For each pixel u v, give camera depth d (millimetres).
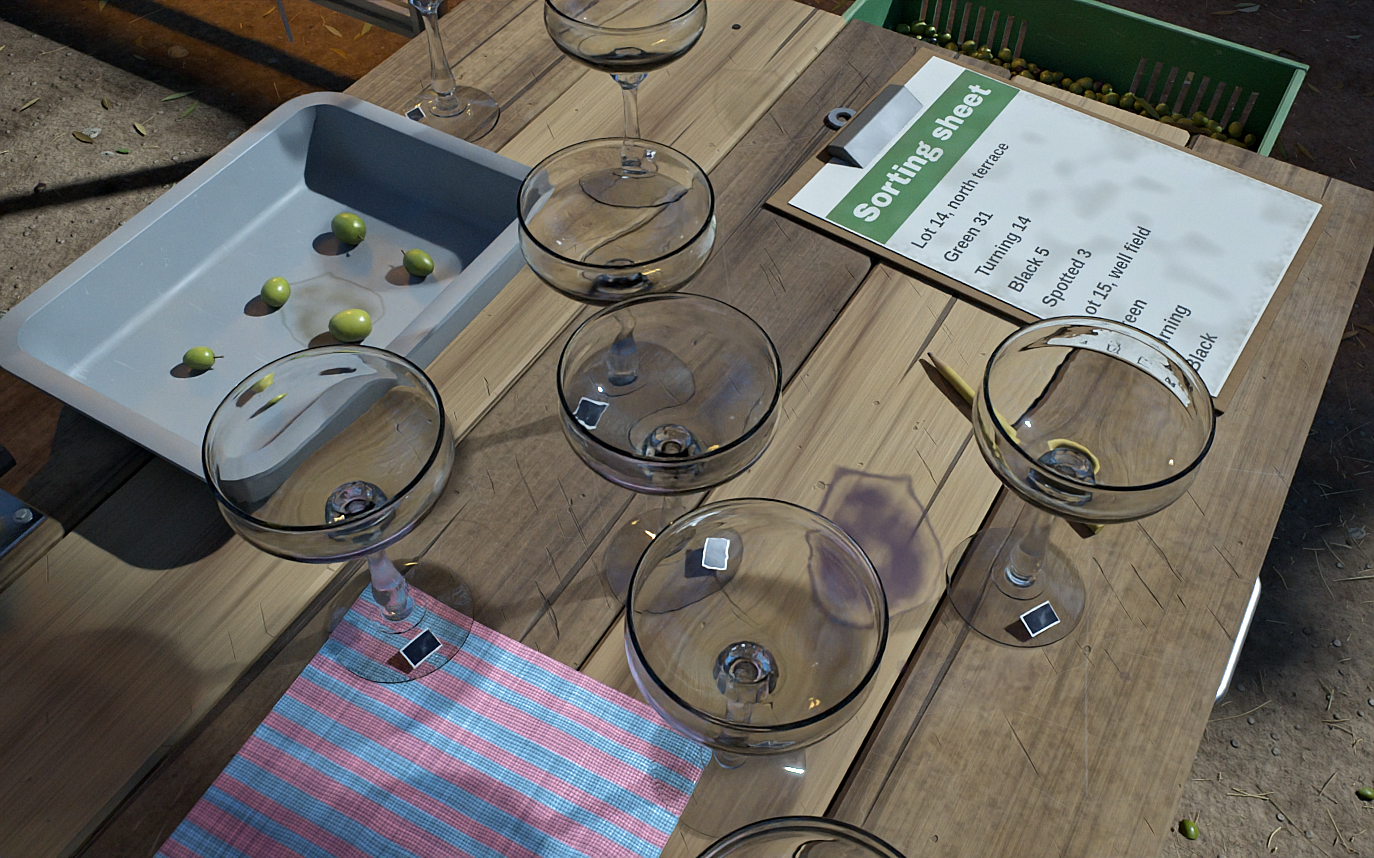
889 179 790
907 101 836
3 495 621
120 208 2047
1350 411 1795
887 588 596
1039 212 771
